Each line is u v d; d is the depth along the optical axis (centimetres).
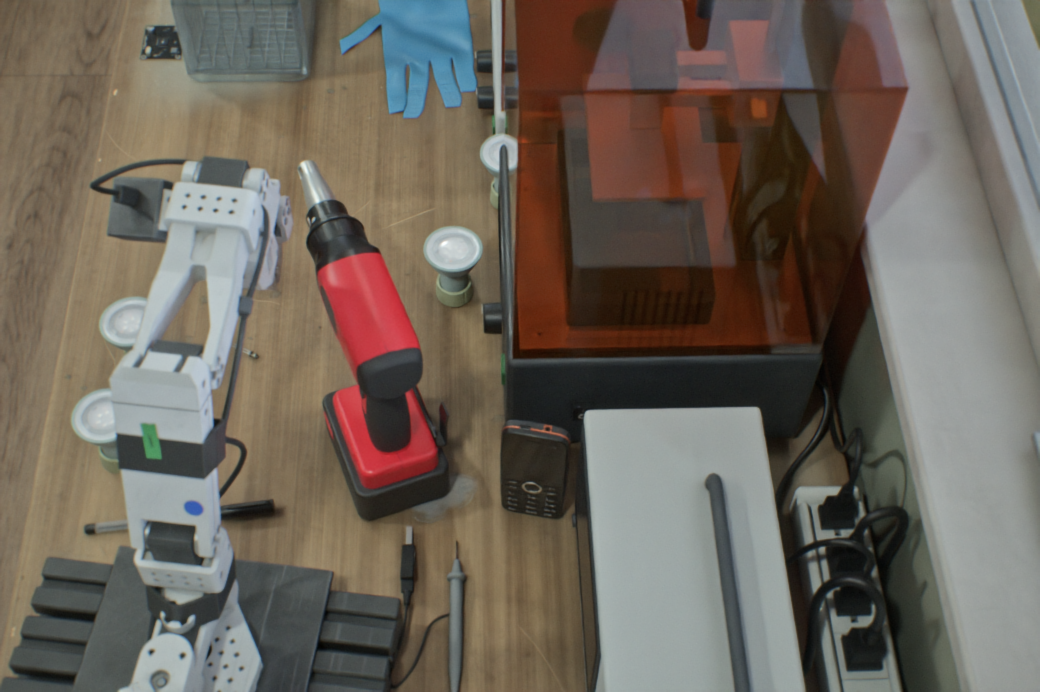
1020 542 81.5
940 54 105.6
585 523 95.3
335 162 130.8
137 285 121.5
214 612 91.2
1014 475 84.1
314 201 103.0
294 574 100.5
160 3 142.8
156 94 135.2
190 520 85.7
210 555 87.2
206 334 118.7
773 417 110.7
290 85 136.5
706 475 94.4
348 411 107.3
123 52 138.4
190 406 80.6
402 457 105.1
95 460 111.2
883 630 101.3
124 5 252.6
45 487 109.6
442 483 108.2
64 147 231.8
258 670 95.1
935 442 85.3
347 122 133.9
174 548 86.7
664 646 87.0
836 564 102.3
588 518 93.6
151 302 84.8
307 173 104.8
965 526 81.9
